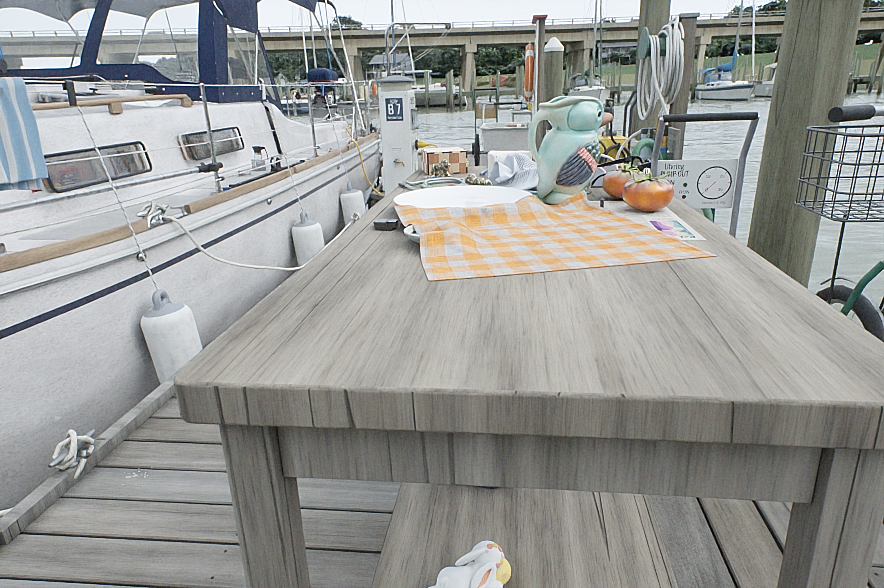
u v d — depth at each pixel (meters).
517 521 1.230
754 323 0.586
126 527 1.608
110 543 1.556
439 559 1.139
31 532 1.612
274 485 0.558
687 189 2.348
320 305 0.672
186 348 2.610
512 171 1.386
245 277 3.558
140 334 2.636
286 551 0.585
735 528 1.536
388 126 5.500
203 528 1.593
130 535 1.580
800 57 2.663
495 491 1.323
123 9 7.662
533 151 1.136
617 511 1.251
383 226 1.013
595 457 0.524
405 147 5.545
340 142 6.678
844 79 2.664
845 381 0.471
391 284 0.736
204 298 3.118
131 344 2.590
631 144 5.261
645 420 0.463
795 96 2.709
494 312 0.635
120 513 1.663
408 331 0.593
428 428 0.488
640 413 0.461
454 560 1.135
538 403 0.469
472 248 0.867
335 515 1.623
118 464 1.883
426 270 0.784
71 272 2.225
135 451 1.948
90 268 2.308
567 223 1.019
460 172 1.652
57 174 5.394
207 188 3.725
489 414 0.477
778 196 2.851
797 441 0.454
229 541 1.547
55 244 2.195
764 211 2.920
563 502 1.282
